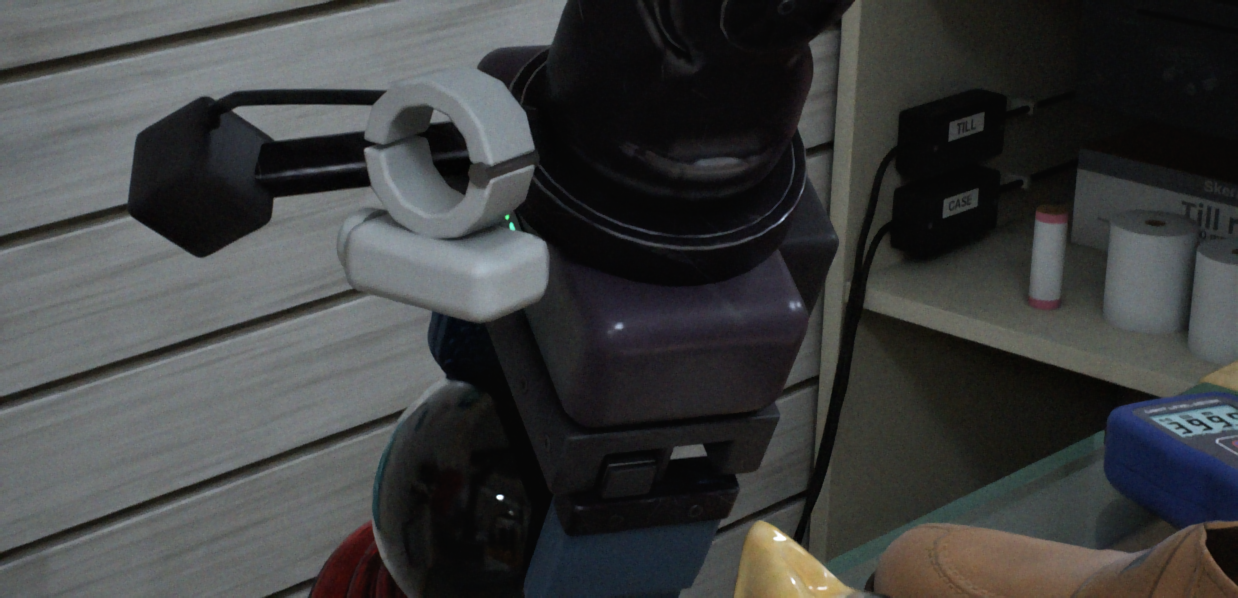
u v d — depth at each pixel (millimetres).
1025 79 2532
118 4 1773
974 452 2616
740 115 634
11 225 1751
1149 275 2290
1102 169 2479
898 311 2367
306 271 1951
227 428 1930
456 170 656
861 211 2389
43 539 1846
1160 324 2303
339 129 1943
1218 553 951
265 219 649
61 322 1799
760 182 662
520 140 617
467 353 763
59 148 1765
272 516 1982
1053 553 977
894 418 2502
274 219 1917
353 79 1942
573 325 648
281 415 1965
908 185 2421
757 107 634
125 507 1877
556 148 654
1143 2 2139
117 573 1885
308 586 2044
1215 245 2263
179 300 1870
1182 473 1087
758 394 667
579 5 638
